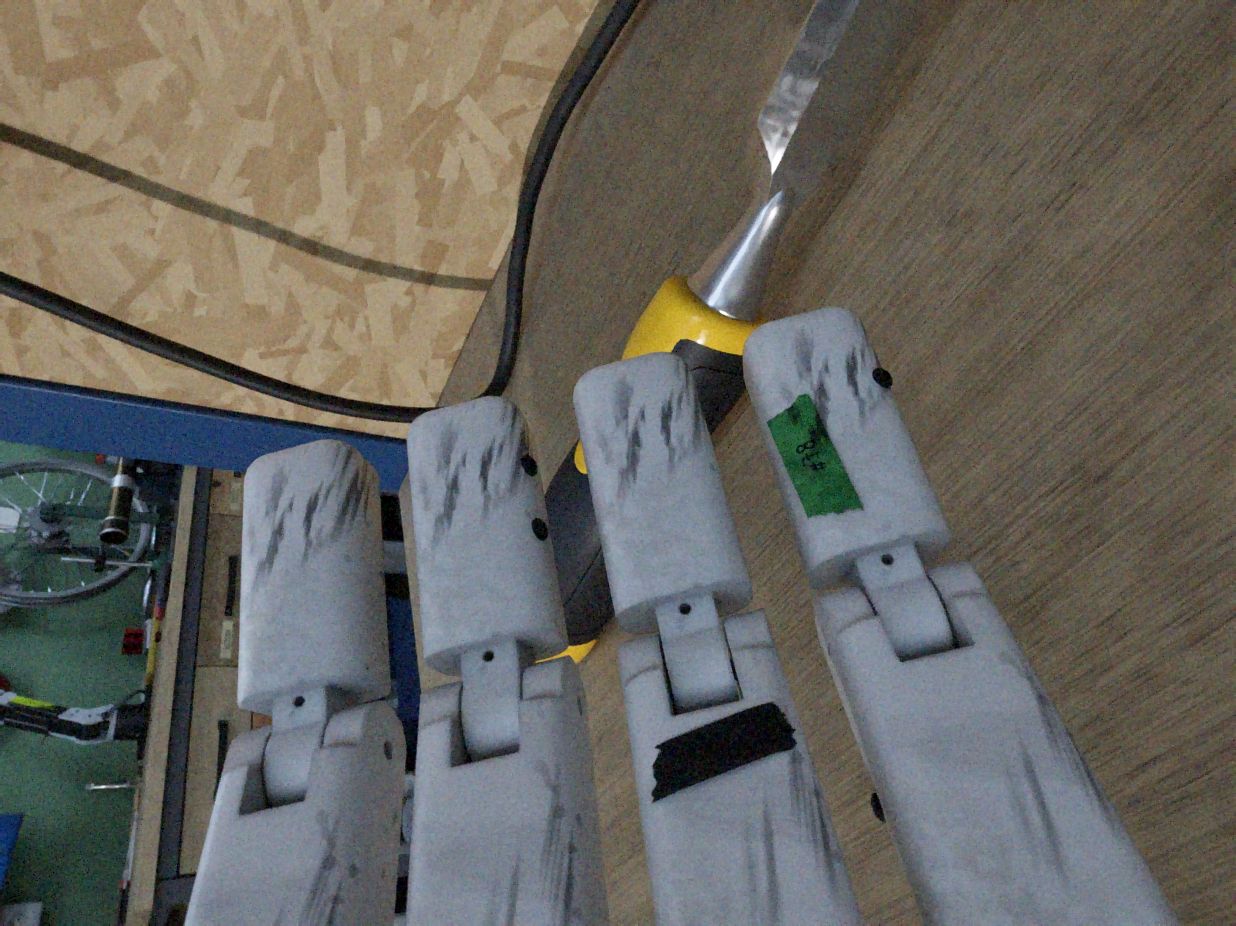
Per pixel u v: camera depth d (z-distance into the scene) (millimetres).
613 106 293
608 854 228
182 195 314
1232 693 106
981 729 61
